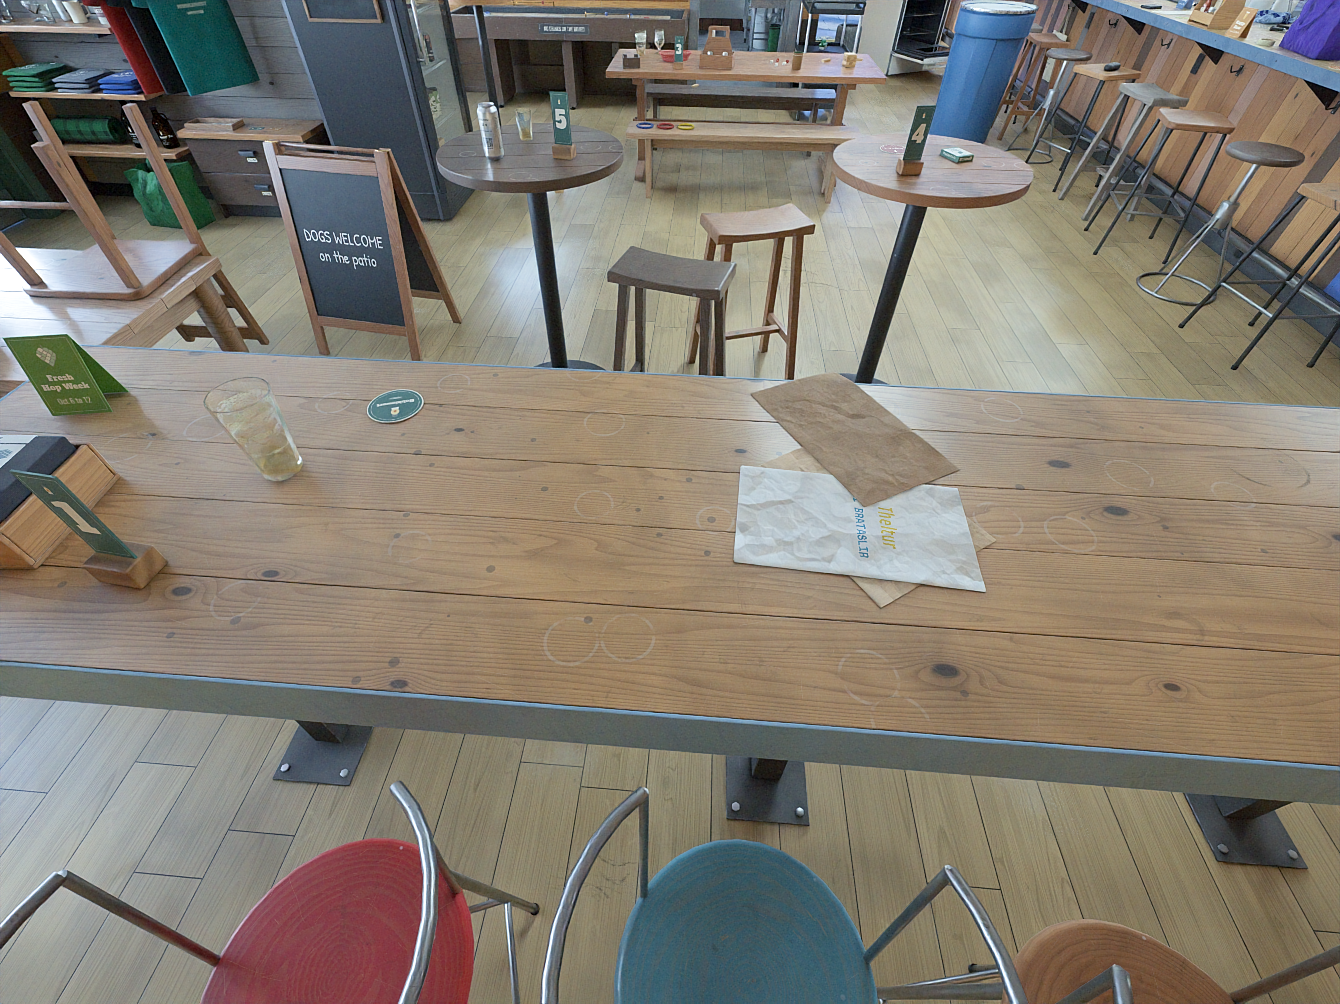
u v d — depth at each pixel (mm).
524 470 987
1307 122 3454
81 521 760
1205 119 3492
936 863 1521
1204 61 4209
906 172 1965
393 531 893
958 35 5133
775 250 2676
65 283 1994
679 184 4843
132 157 4097
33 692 797
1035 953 782
